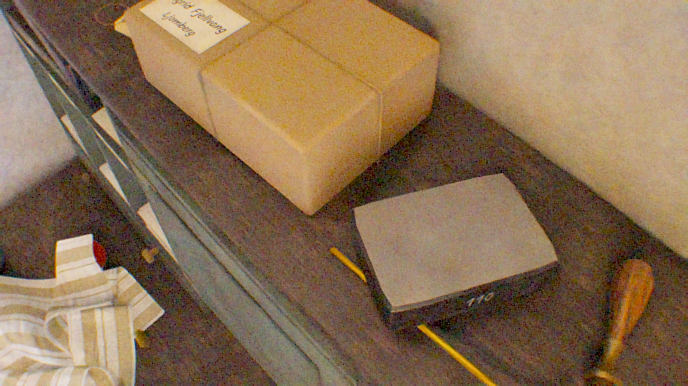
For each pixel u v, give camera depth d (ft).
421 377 1.074
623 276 1.110
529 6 1.167
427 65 1.271
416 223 1.158
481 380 1.018
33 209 3.544
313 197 1.227
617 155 1.216
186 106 1.425
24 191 3.723
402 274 1.077
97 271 3.148
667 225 1.212
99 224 3.477
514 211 1.174
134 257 3.345
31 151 3.581
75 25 1.684
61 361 2.912
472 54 1.383
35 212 3.530
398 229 1.149
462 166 1.358
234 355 3.008
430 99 1.389
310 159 1.127
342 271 1.204
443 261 1.094
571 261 1.211
